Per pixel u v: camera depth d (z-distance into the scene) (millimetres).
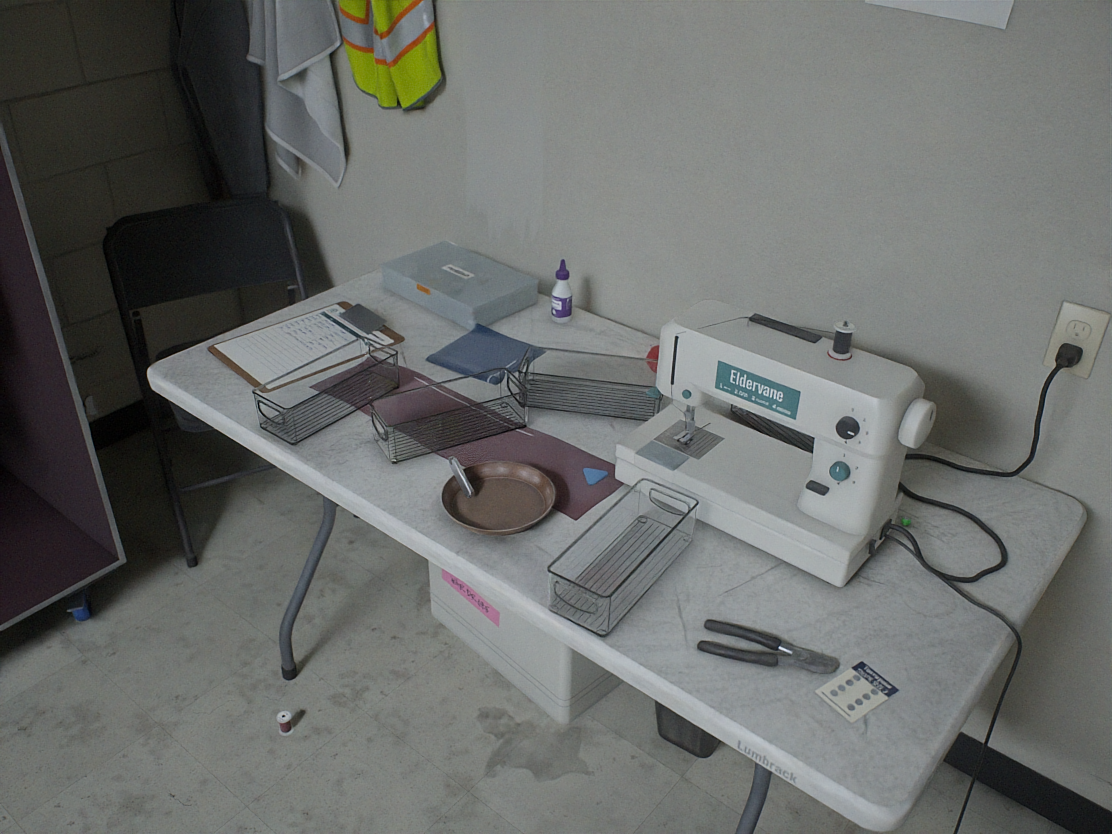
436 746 2070
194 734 2086
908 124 1569
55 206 2587
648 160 1917
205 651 2282
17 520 2418
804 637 1329
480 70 2099
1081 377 1554
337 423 1745
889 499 1421
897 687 1258
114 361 2882
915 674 1277
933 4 1471
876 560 1461
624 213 2008
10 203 1856
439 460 1656
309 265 2813
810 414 1348
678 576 1426
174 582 2473
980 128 1502
